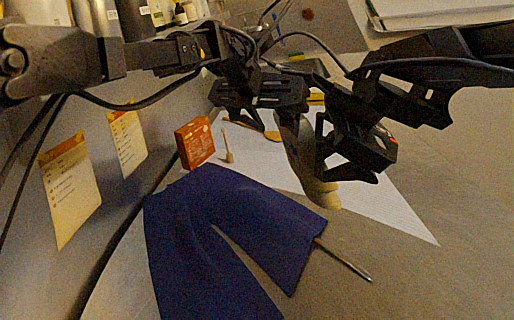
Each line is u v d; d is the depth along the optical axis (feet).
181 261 1.379
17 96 0.264
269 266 1.281
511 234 1.405
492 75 0.801
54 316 1.239
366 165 0.920
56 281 1.278
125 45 0.560
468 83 0.886
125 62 0.544
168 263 1.386
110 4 1.403
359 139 0.942
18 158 1.316
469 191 1.587
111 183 1.782
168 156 2.471
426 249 1.326
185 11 2.476
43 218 1.314
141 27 1.632
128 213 1.810
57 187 1.440
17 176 1.284
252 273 1.272
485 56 0.792
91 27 1.321
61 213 1.401
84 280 1.395
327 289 1.199
